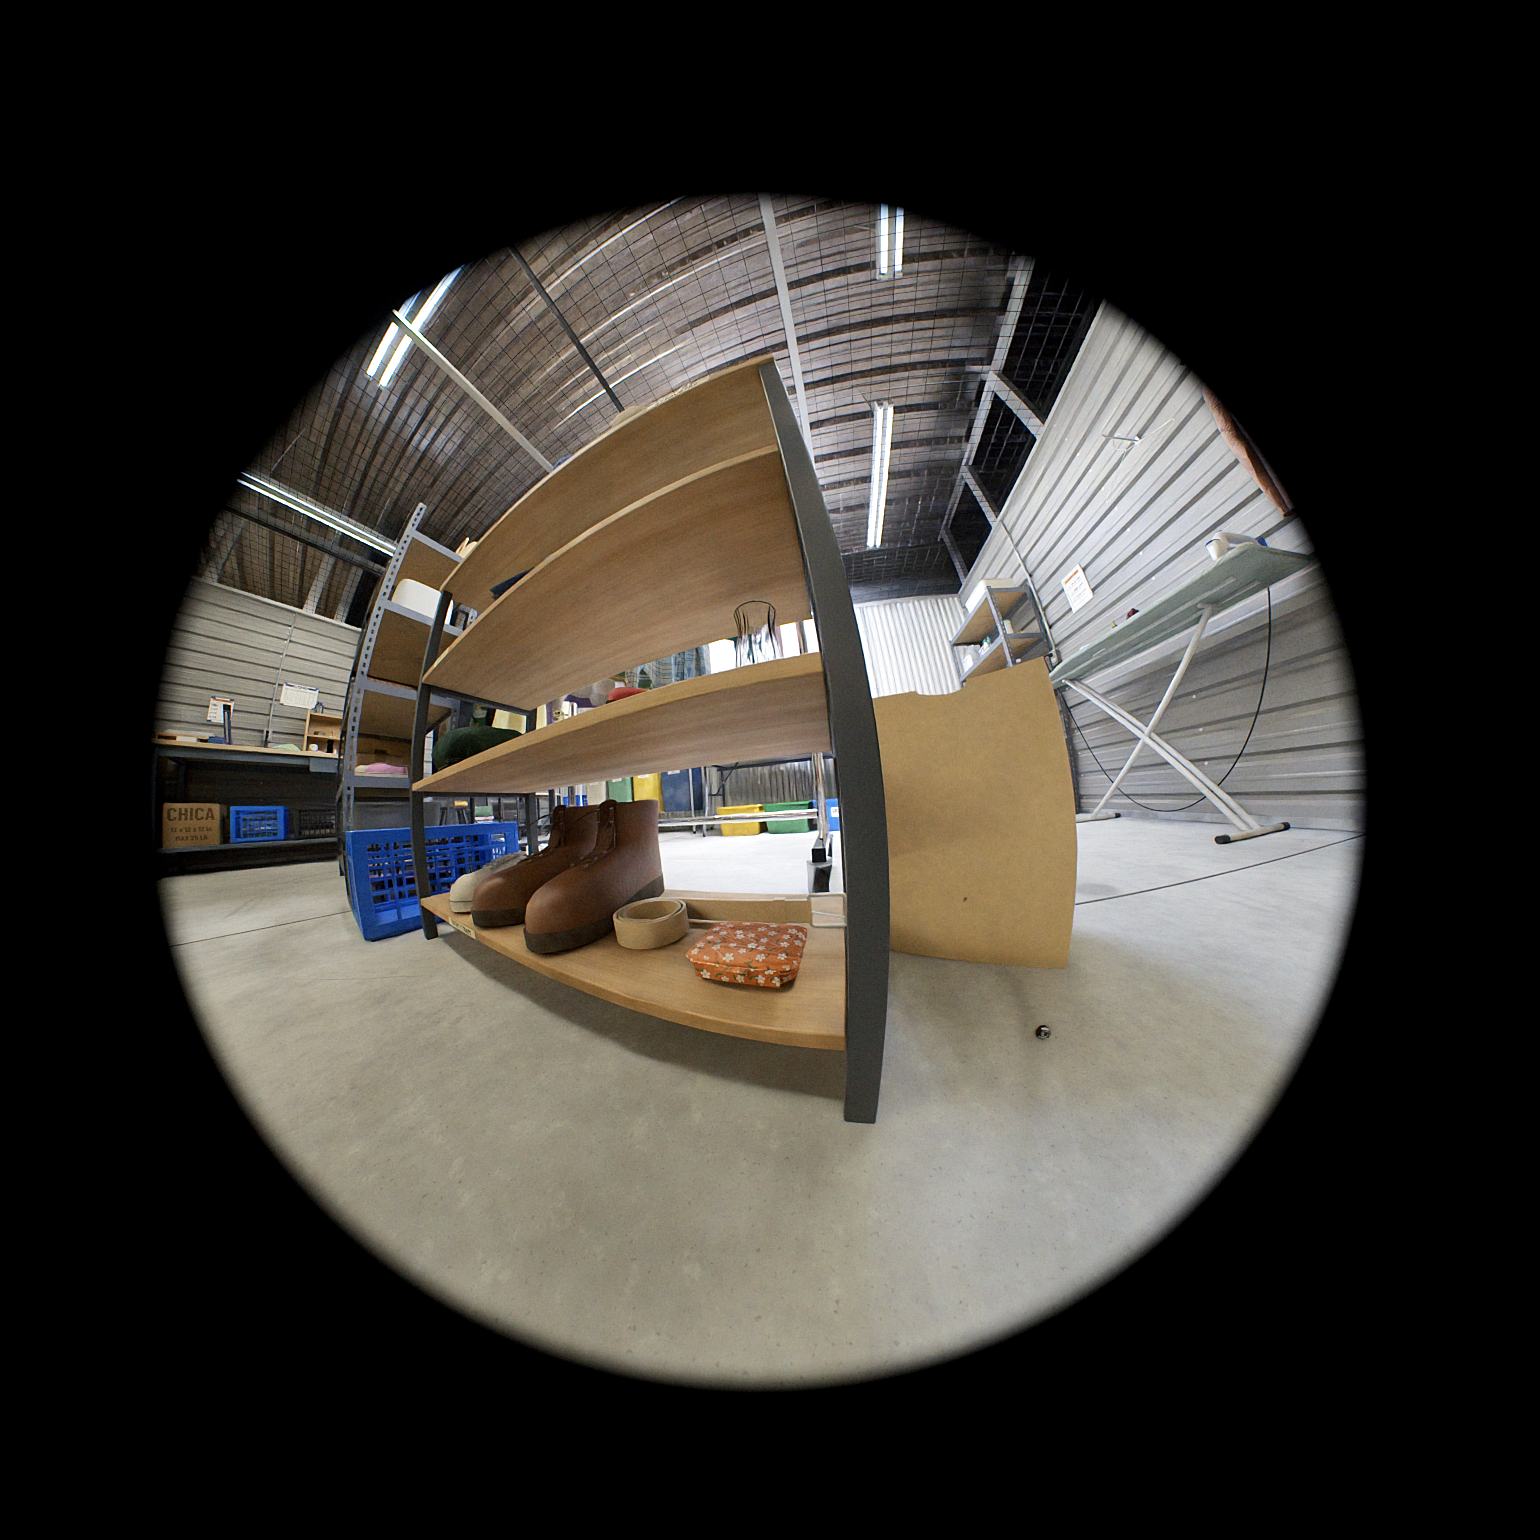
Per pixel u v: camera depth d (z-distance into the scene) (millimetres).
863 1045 140
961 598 2281
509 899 320
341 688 1326
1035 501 983
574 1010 271
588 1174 95
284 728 915
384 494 902
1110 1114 74
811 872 591
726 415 244
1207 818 508
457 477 1106
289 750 792
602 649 473
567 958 248
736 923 288
